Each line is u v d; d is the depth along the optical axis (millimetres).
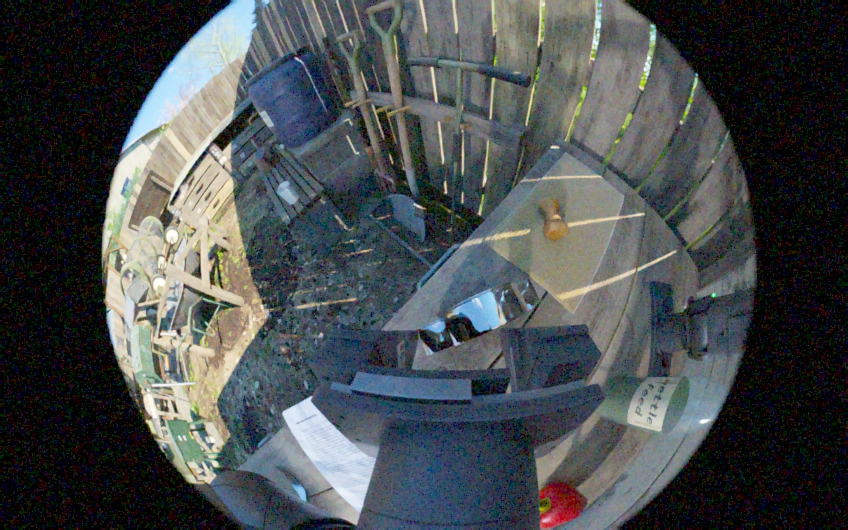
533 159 555
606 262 236
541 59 262
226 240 1576
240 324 1153
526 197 290
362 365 68
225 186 1750
